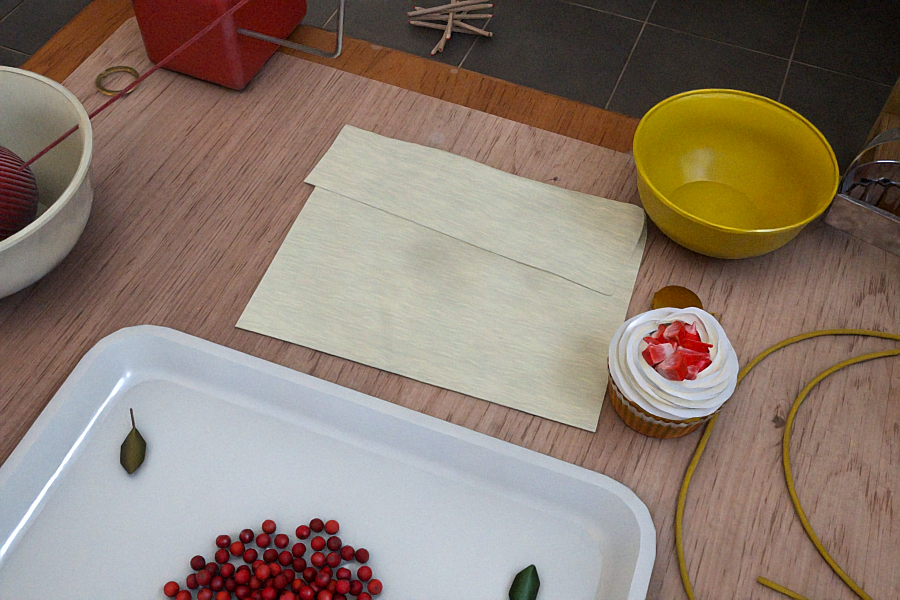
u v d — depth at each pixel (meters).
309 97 0.640
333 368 0.506
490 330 0.522
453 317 0.527
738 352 0.519
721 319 0.532
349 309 0.528
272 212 0.574
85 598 0.424
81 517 0.448
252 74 0.640
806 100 1.746
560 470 0.447
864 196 0.576
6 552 0.435
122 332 0.490
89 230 0.562
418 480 0.464
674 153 0.590
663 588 0.435
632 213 0.566
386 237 0.562
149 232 0.562
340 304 0.530
